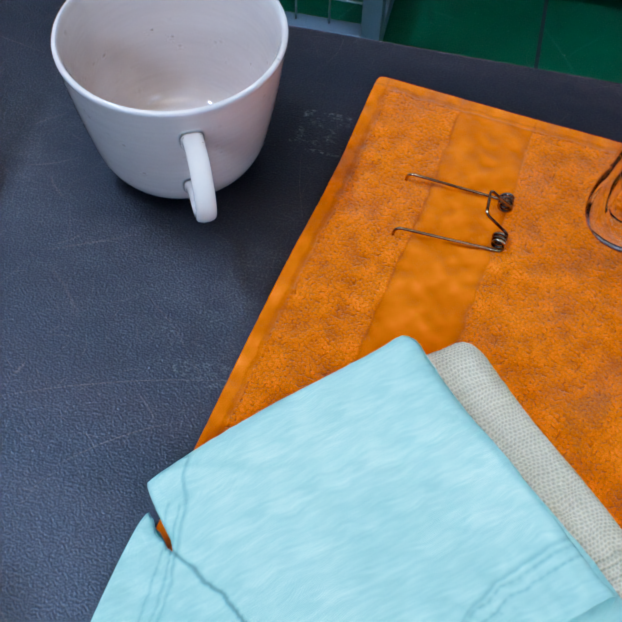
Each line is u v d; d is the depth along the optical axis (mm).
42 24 592
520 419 427
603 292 487
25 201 519
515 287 488
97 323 479
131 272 495
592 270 494
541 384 459
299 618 376
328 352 467
